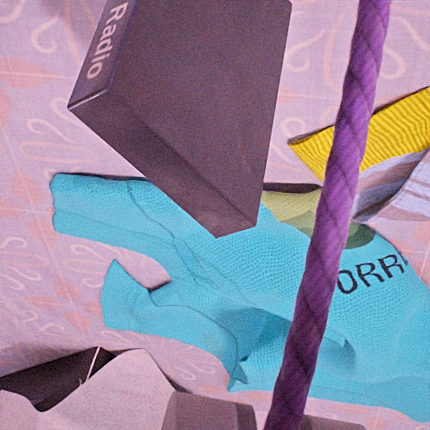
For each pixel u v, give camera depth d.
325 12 0.308
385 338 0.426
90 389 0.564
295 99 0.349
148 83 0.219
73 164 0.415
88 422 0.549
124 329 0.558
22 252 0.499
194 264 0.460
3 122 0.397
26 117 0.391
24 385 0.631
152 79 0.221
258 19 0.280
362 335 0.420
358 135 0.061
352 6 0.304
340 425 0.065
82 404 0.554
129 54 0.216
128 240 0.458
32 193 0.444
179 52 0.235
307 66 0.332
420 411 0.532
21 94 0.377
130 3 0.227
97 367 0.581
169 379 0.621
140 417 0.578
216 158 0.236
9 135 0.405
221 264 0.431
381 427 0.627
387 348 0.432
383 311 0.419
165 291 0.490
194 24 0.246
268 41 0.282
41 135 0.400
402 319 0.424
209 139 0.236
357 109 0.061
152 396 0.591
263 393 0.612
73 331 0.580
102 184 0.411
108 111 0.212
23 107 0.385
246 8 0.276
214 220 0.244
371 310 0.417
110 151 0.401
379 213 0.371
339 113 0.062
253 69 0.268
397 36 0.312
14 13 0.336
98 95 0.207
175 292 0.485
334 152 0.061
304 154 0.368
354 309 0.415
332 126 0.356
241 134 0.251
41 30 0.341
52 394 0.581
